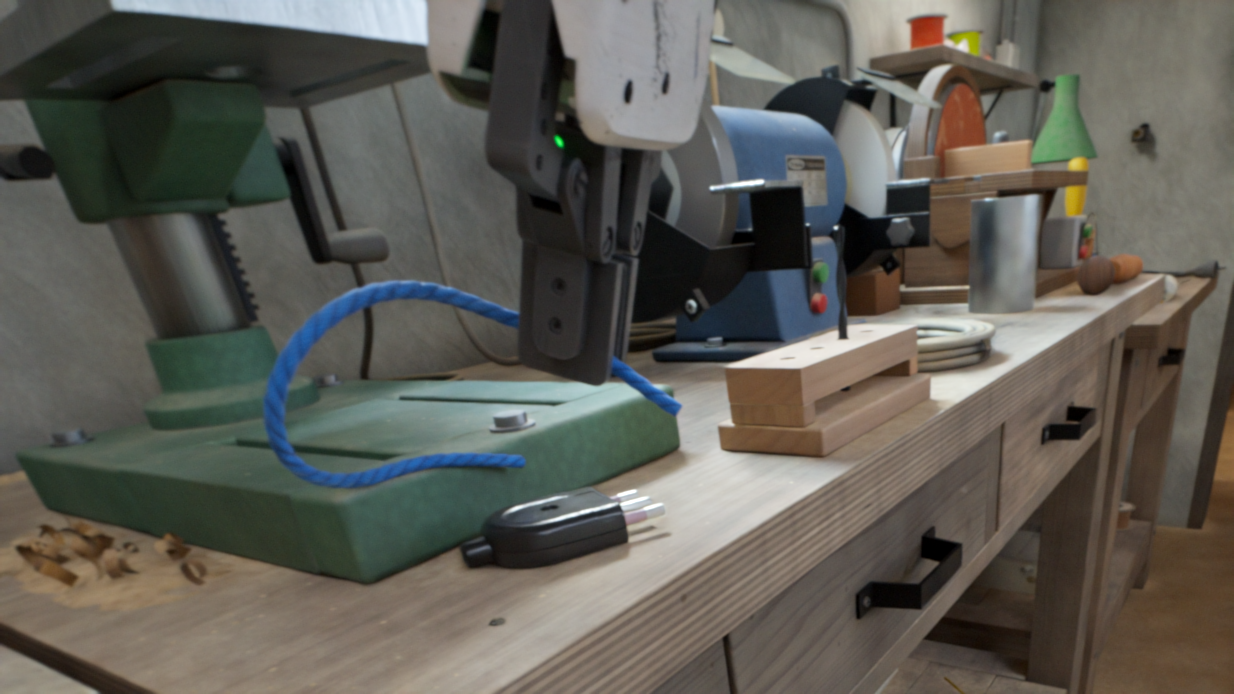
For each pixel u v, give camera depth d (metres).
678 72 0.225
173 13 0.250
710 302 0.626
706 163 0.553
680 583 0.280
